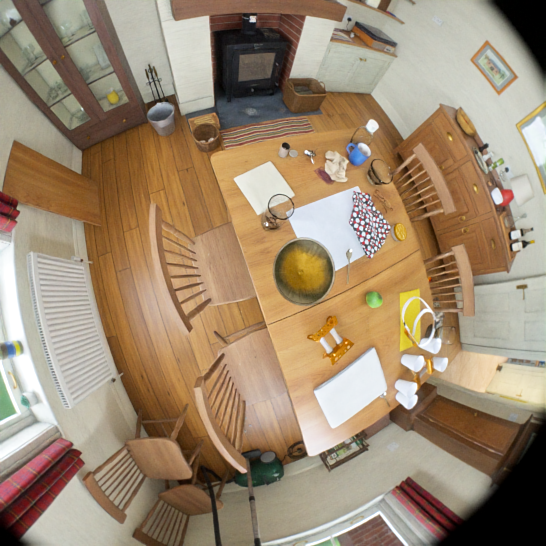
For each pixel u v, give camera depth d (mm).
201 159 1686
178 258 1527
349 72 1605
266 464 1078
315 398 668
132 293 1471
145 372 1356
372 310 737
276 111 1800
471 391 680
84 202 1407
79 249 1420
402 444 789
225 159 850
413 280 762
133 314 1441
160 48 1269
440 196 775
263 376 964
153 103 1829
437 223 1456
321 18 925
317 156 865
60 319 906
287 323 729
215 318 1450
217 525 488
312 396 670
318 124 1799
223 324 1443
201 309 830
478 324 1097
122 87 1240
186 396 1328
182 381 1352
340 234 795
